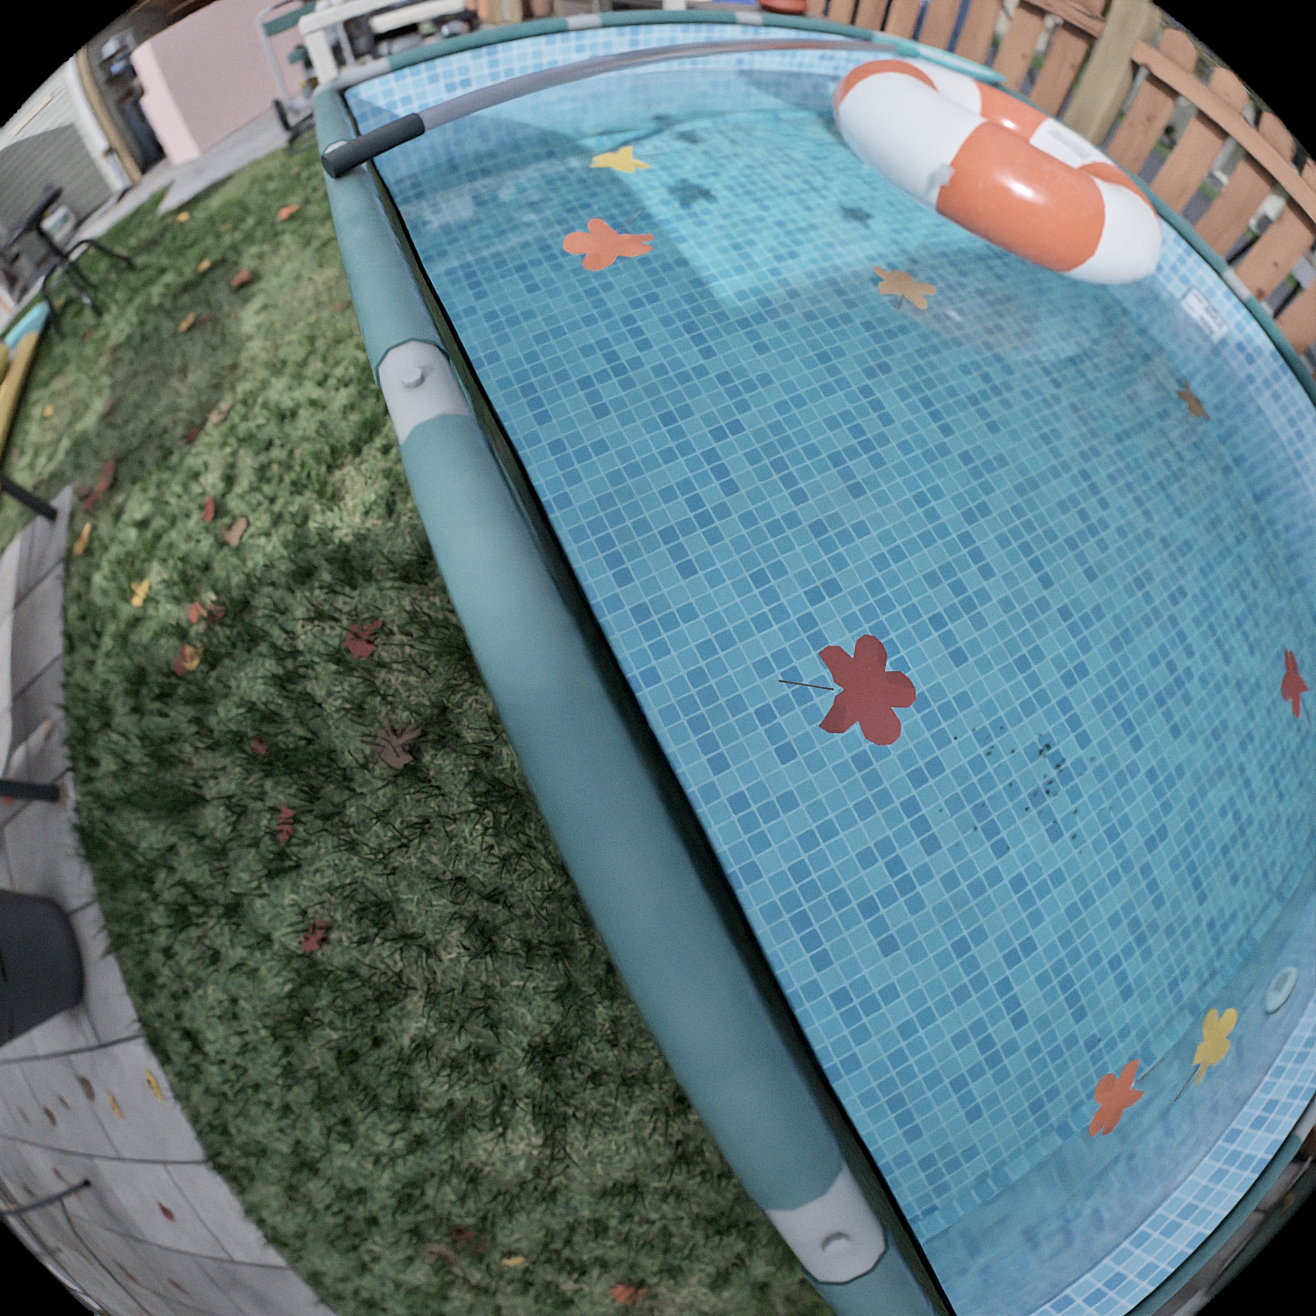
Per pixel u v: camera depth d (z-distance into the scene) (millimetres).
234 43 1005
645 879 174
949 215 472
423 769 770
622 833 178
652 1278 553
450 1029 652
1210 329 518
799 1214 142
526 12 2071
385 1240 550
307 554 859
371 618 811
